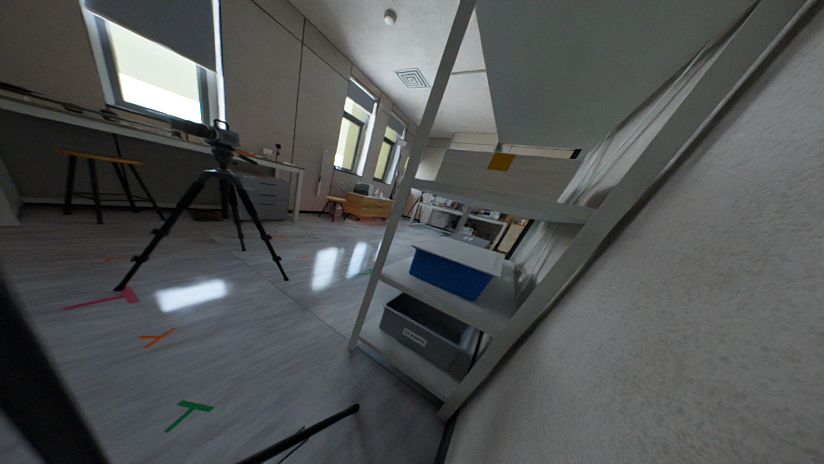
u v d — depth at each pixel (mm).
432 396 621
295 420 486
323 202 3176
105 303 692
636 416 142
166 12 1376
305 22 1935
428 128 419
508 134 919
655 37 360
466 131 3854
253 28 1687
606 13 340
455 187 415
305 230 2109
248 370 577
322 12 1817
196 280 920
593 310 254
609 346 199
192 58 1553
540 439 214
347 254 1681
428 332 604
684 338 142
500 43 445
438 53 2001
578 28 375
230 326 712
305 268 1270
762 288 119
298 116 2287
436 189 438
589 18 353
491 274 471
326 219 2899
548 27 386
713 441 103
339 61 2350
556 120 710
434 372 609
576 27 374
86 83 1245
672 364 140
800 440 82
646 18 334
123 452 379
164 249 1123
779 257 120
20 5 1018
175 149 1668
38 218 1153
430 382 572
